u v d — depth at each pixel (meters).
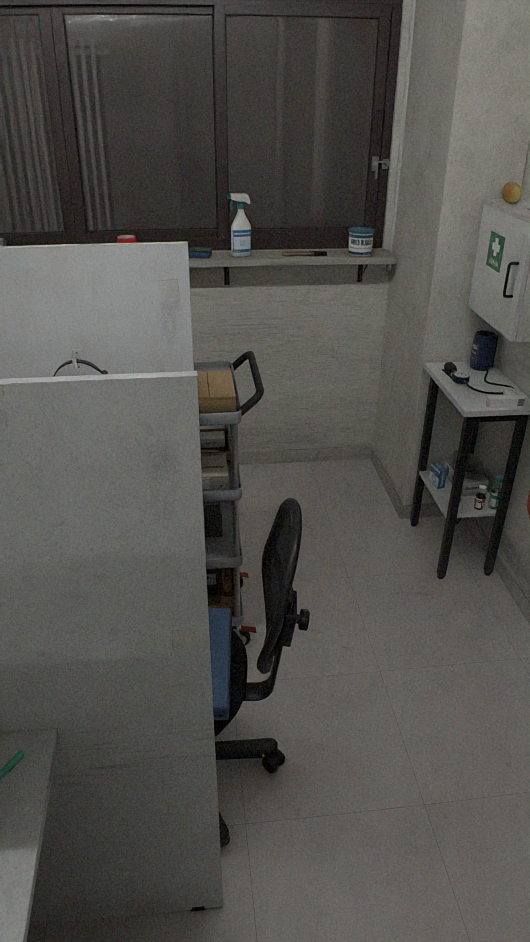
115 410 0.956
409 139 2.778
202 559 1.109
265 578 1.785
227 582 2.537
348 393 3.475
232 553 2.271
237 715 2.218
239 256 2.948
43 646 1.169
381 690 2.312
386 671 2.386
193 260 2.893
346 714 2.225
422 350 2.781
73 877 1.552
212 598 2.461
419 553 2.969
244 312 3.194
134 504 1.040
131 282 1.688
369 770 2.045
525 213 2.189
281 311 3.212
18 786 1.170
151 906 1.656
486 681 2.347
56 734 1.266
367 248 2.970
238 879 1.758
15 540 1.049
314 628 2.568
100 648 1.185
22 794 1.157
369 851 1.826
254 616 2.621
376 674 2.374
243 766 2.054
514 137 2.376
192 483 1.032
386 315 3.259
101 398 0.944
